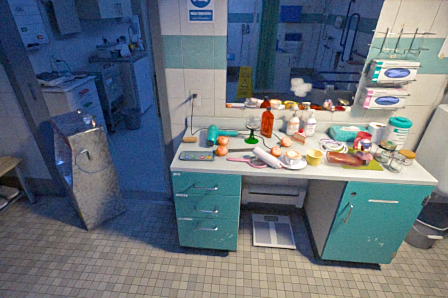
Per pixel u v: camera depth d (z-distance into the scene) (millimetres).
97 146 1719
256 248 1786
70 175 1877
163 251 1763
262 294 1502
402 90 1455
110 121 3408
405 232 1414
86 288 1532
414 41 1374
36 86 1871
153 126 3579
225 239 1589
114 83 3282
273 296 1492
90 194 1816
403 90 1456
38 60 2611
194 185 1349
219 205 1440
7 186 2275
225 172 1313
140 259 1707
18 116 1870
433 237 1668
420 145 1615
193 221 1530
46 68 2724
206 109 1699
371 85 1516
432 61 1416
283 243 1787
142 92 3841
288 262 1689
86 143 1656
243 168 1315
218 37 1456
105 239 1853
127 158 2832
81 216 1915
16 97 1775
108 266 1663
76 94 2507
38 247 1791
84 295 1495
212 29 1437
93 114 2819
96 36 3639
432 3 1278
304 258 1716
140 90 3759
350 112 1615
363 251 1527
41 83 2355
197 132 1686
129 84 3604
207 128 1729
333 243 1515
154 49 1514
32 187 2251
